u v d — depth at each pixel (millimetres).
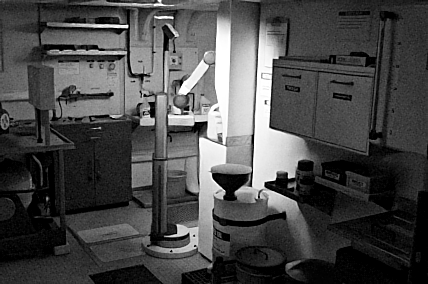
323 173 2837
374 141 2350
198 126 5643
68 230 4524
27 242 3887
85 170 4860
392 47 2219
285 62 2957
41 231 3983
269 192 3582
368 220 2434
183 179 5401
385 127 2289
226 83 3533
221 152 3665
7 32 4594
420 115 2126
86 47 4827
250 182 3772
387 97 2265
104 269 3801
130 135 5020
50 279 3622
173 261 3967
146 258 4006
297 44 3200
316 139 2795
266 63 3463
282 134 3404
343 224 2395
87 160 4851
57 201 4783
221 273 3122
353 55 2638
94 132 4838
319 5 3004
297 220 3345
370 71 2425
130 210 5075
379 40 2276
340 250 2401
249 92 3613
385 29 2242
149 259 3990
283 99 3001
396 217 2482
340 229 2332
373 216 2511
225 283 3136
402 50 2175
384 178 2600
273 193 3544
